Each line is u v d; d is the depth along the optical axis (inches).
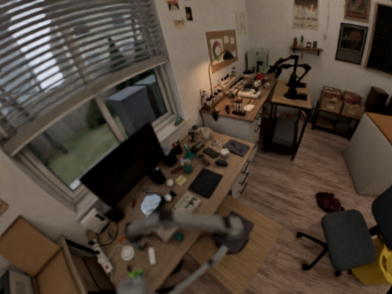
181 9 38.48
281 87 68.57
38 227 22.37
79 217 30.63
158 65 41.45
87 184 25.11
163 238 29.84
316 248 37.19
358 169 47.44
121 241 31.03
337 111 66.17
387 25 25.34
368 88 52.34
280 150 72.82
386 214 17.88
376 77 45.30
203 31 50.30
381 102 44.59
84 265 27.50
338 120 73.81
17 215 18.14
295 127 83.07
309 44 61.62
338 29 47.29
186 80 52.01
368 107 53.44
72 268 20.56
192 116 61.40
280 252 41.24
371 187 38.58
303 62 74.32
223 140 53.66
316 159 67.35
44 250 20.76
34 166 23.47
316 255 35.33
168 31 38.41
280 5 59.53
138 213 37.18
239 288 22.93
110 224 35.36
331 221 29.52
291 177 64.28
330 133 78.38
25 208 19.82
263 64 83.68
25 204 19.83
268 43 81.30
